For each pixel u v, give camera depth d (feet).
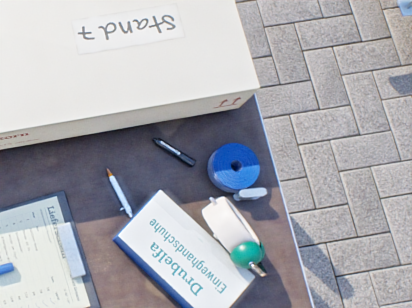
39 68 3.381
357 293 6.007
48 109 3.320
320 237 6.151
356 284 6.030
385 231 6.174
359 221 6.192
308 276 6.047
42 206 3.595
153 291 3.490
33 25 3.447
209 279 3.284
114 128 3.635
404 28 6.750
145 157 3.693
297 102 6.517
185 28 3.451
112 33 3.438
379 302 5.993
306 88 6.560
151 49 3.416
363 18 6.778
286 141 6.403
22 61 3.390
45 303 3.453
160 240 3.336
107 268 3.521
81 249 3.535
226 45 3.426
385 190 6.278
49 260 3.515
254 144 3.720
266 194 3.641
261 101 6.518
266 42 6.694
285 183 6.286
